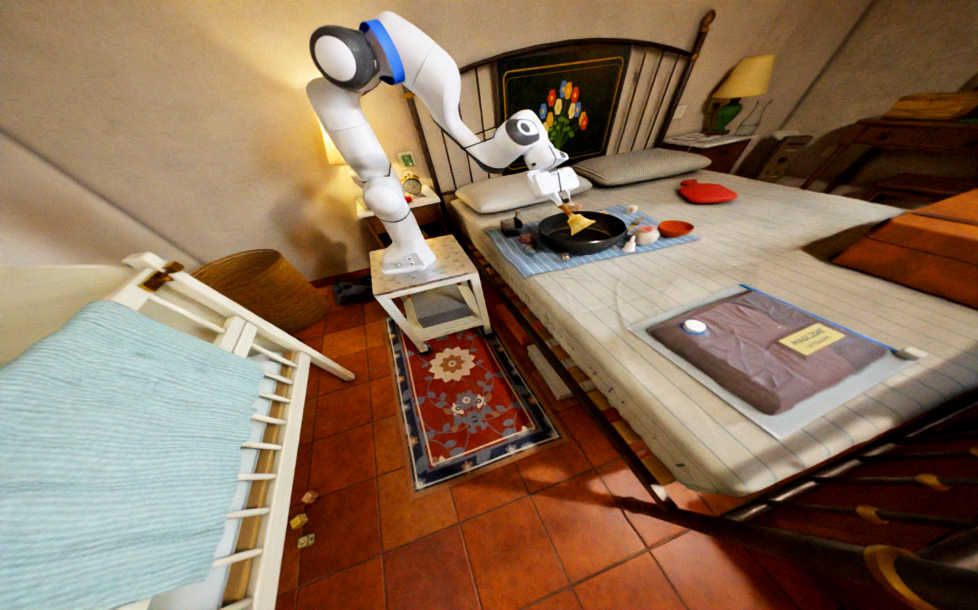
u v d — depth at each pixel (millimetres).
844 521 561
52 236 969
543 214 1333
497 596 701
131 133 1067
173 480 453
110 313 471
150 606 444
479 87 1302
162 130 1087
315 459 1019
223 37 952
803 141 1779
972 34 1363
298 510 895
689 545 737
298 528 852
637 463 642
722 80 1661
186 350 567
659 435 565
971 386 517
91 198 1152
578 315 763
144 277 566
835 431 475
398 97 1237
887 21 1549
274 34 982
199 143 1152
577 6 1179
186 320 741
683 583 685
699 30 1402
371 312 1676
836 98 1826
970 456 376
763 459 454
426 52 507
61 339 405
